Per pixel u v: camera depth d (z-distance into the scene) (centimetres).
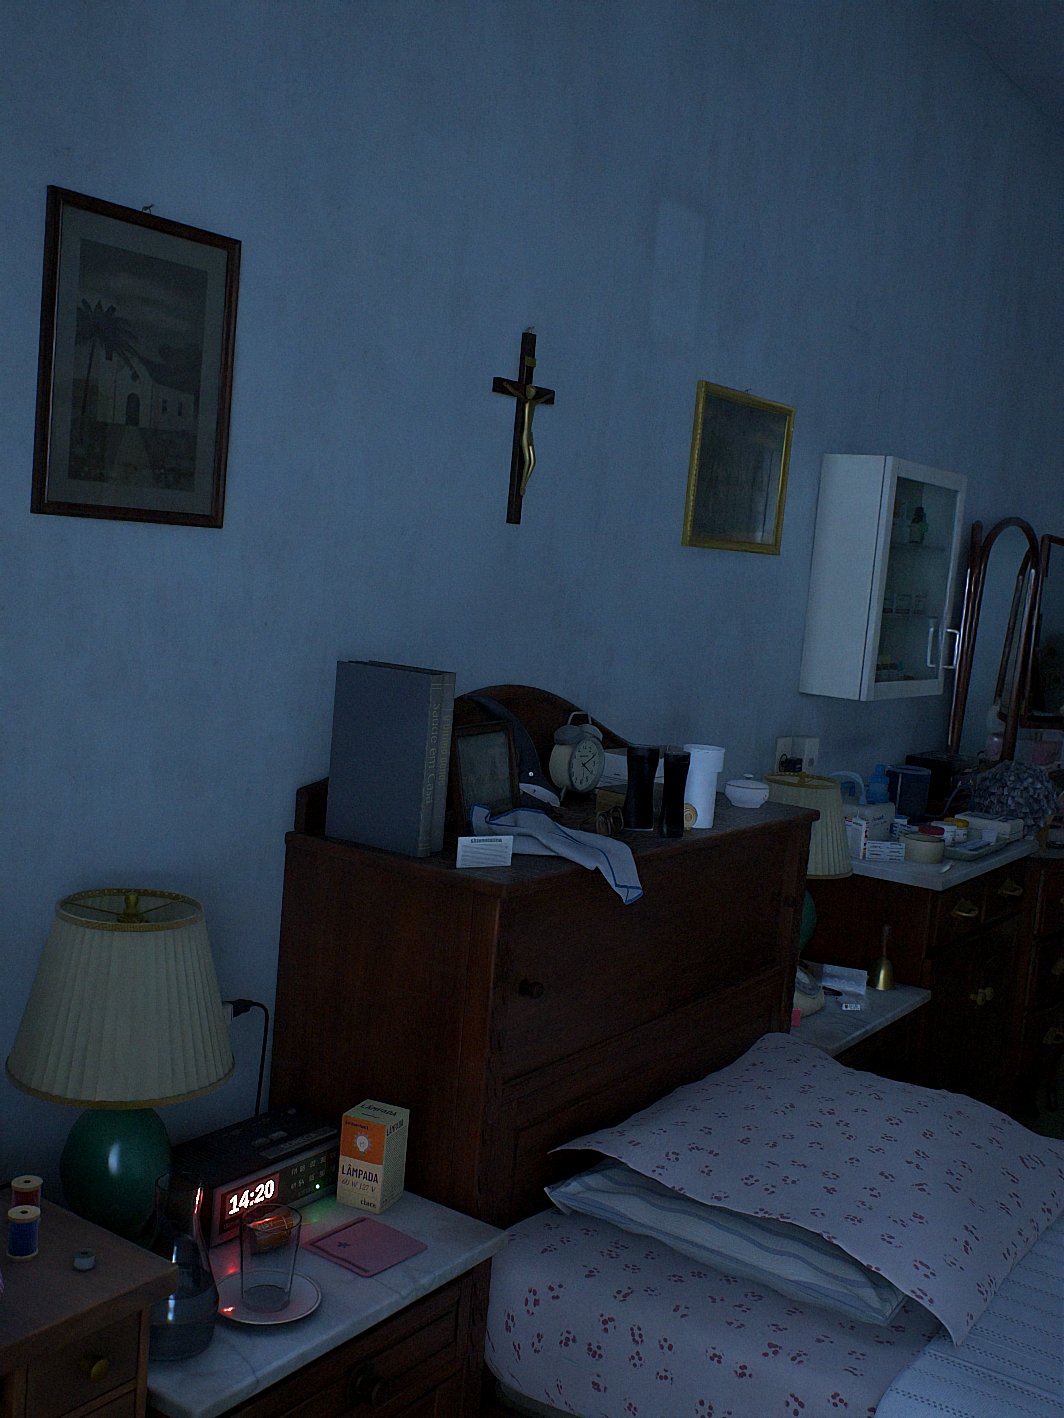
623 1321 178.0
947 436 395.5
